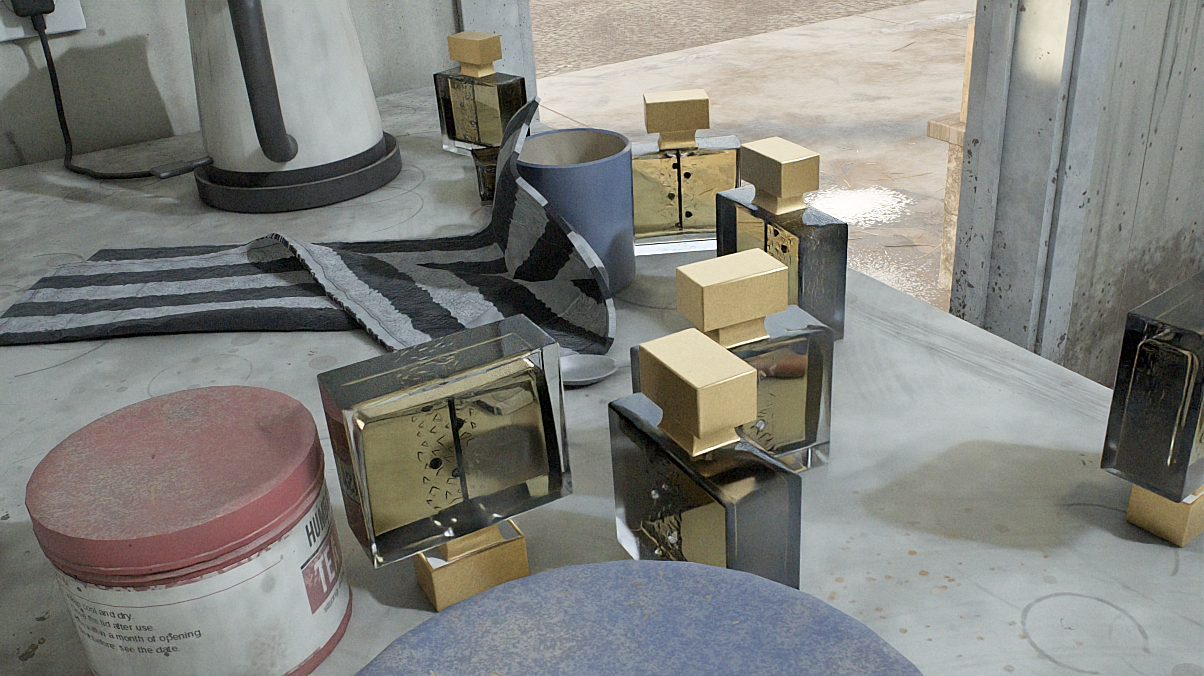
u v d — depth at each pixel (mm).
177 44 1141
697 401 392
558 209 684
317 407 617
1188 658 406
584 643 326
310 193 909
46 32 1067
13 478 571
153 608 386
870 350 633
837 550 475
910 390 590
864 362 621
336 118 913
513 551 463
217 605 392
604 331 657
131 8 1107
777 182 614
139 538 371
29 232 911
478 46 953
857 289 707
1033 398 575
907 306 680
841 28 5524
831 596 448
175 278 778
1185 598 434
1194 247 2248
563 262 697
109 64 1117
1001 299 2107
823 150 3809
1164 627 421
